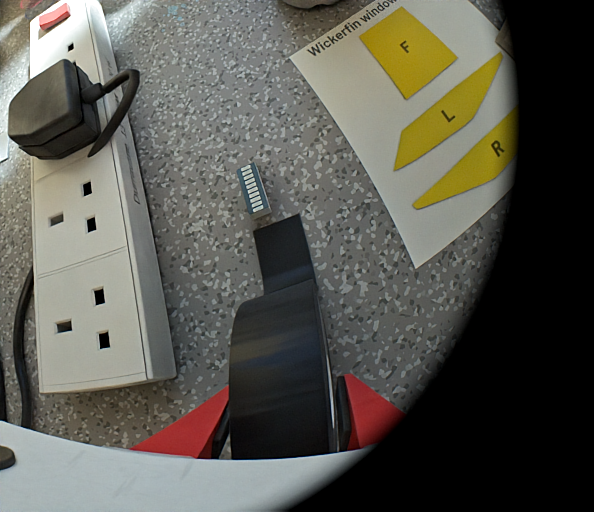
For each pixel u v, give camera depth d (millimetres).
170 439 66
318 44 199
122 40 315
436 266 103
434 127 130
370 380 98
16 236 273
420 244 114
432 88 138
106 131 220
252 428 66
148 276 177
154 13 308
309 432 57
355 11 190
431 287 101
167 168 227
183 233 198
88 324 169
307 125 182
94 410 168
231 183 196
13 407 194
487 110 109
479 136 109
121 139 232
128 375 143
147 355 144
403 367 91
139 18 316
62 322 179
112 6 349
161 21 297
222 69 238
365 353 107
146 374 140
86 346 163
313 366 68
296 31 214
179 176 219
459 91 125
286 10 226
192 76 250
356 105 167
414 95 145
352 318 120
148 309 162
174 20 289
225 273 172
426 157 128
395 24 167
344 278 133
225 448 119
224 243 181
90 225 207
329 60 189
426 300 100
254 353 82
